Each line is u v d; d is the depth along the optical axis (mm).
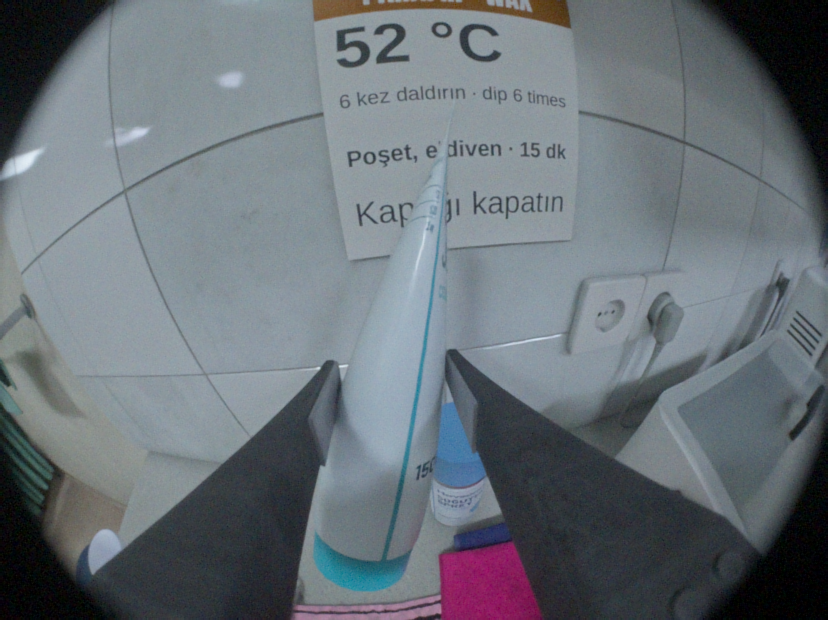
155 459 340
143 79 97
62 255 148
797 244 222
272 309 217
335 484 74
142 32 71
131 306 197
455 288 221
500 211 185
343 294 216
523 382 291
